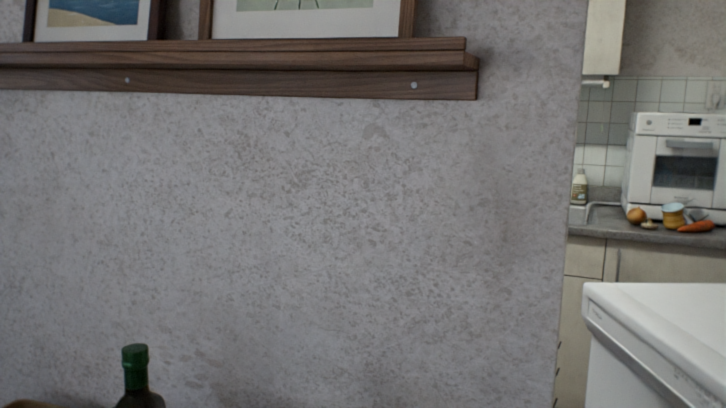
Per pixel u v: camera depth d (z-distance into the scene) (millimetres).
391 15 684
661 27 2569
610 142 2708
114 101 917
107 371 1014
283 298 865
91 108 935
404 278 792
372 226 796
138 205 933
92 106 934
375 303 813
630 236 2142
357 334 831
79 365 1036
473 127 727
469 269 757
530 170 711
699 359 1004
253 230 865
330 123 794
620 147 2697
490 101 715
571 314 2282
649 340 1135
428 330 791
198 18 841
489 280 750
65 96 950
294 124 814
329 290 836
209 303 914
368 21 694
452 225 756
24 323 1069
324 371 860
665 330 1133
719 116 2189
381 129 770
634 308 1254
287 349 877
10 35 971
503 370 763
